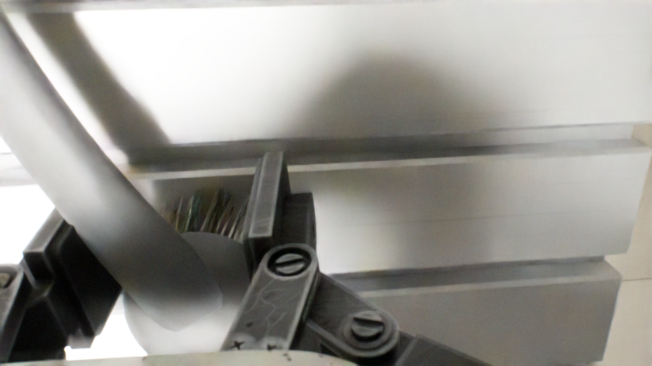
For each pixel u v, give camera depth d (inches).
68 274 4.92
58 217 5.10
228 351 3.40
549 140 7.39
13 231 6.63
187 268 5.41
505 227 7.32
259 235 4.62
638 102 6.79
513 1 6.14
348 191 6.87
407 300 7.64
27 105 4.65
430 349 3.97
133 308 5.71
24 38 5.77
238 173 6.64
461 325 7.91
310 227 5.30
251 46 6.04
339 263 7.28
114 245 5.14
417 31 6.16
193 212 6.06
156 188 6.59
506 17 6.20
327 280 4.55
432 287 7.65
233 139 6.45
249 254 4.78
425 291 7.63
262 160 5.78
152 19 5.83
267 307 4.04
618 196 7.31
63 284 4.97
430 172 6.88
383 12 6.04
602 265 8.09
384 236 7.19
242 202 6.78
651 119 6.90
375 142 7.15
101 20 5.78
